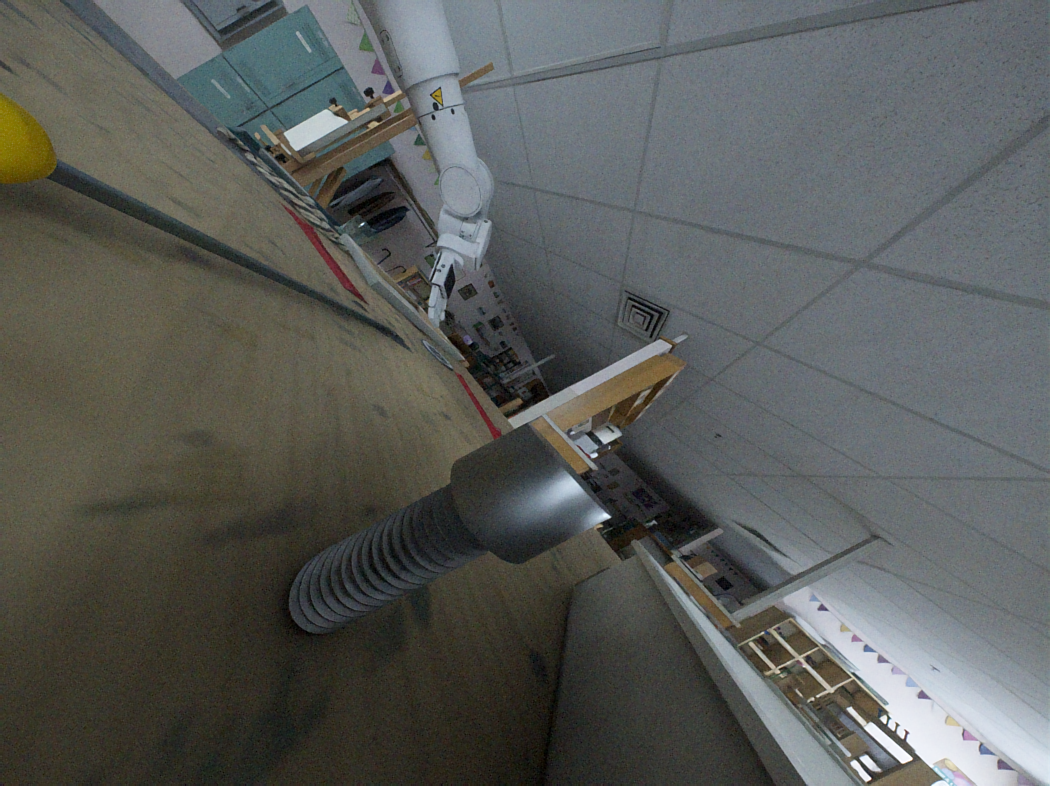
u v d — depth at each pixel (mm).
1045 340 709
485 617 78
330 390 102
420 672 53
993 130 570
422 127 329
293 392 84
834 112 710
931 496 1279
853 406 1259
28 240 54
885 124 664
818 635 3180
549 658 88
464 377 507
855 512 1783
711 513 4818
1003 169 591
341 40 2093
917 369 968
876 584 2221
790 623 3452
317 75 2009
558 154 1560
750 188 968
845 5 597
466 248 454
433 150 347
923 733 2799
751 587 6736
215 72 1819
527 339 6673
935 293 801
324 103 2135
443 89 295
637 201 1372
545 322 4311
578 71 1140
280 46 1844
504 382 5460
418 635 58
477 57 1515
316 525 58
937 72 572
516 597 99
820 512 2103
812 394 1386
